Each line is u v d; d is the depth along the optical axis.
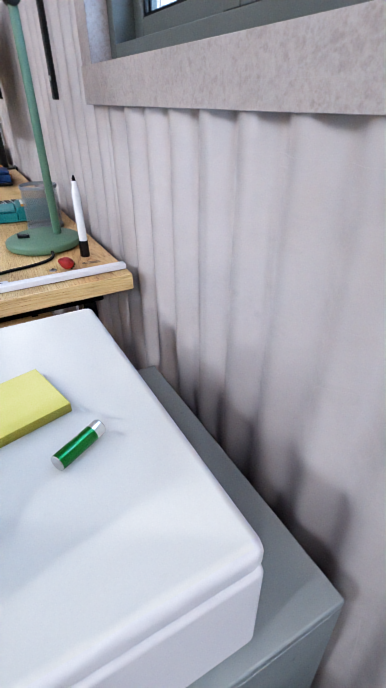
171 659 0.265
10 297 0.607
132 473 0.309
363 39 0.240
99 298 0.751
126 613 0.226
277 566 0.394
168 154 0.539
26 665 0.205
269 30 0.301
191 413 0.585
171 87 0.447
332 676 0.518
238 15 0.377
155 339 0.785
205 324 0.547
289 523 0.488
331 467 0.400
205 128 0.420
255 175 0.377
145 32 0.609
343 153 0.297
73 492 0.295
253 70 0.327
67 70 0.777
